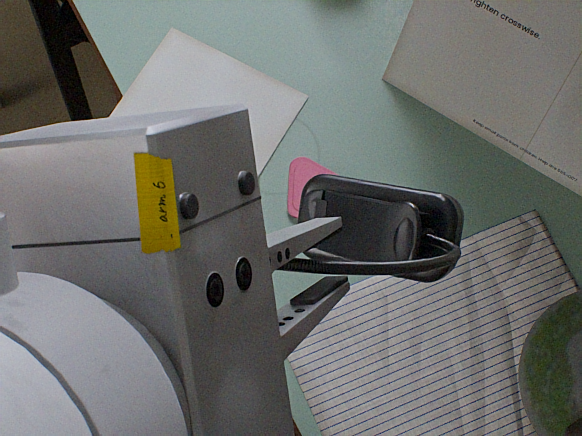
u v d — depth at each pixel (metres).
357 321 0.668
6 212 0.260
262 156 0.706
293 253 0.352
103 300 0.252
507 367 0.660
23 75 1.538
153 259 0.245
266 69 0.731
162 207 0.242
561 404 0.625
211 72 0.728
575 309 0.653
